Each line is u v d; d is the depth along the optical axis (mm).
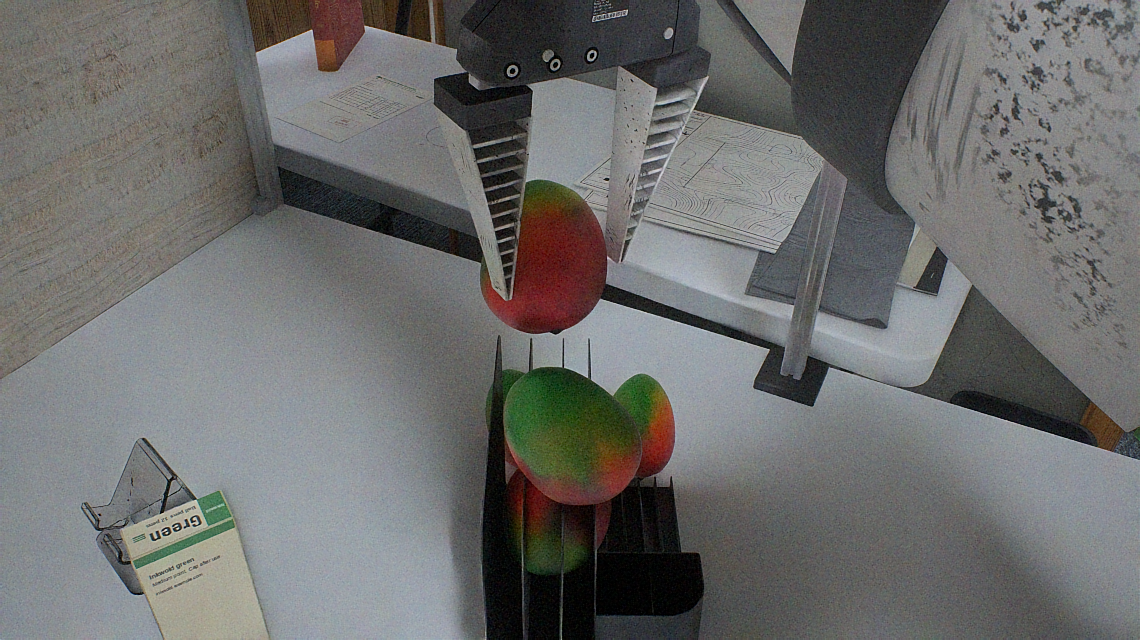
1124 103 95
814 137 146
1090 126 99
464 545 751
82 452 825
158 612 583
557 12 405
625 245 545
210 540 576
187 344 949
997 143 110
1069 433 1506
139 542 560
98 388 893
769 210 1199
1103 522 782
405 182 1254
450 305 1011
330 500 786
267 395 890
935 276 1086
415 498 790
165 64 973
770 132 1384
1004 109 107
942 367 1603
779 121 1504
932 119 118
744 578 730
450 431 855
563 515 549
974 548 758
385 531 761
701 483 809
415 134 1370
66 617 690
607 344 962
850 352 1005
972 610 710
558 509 580
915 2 109
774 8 142
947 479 819
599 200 1218
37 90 851
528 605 678
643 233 1161
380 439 845
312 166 1326
